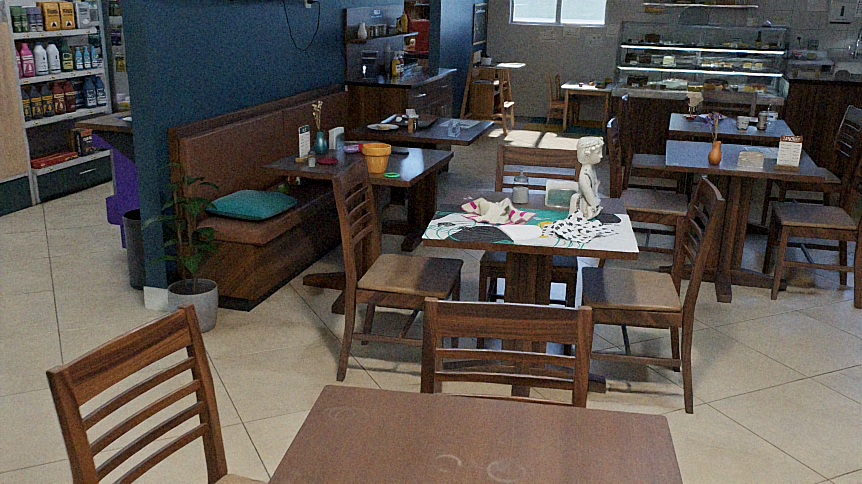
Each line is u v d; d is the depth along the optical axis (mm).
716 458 3050
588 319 2016
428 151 4578
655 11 7750
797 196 6908
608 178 7388
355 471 1594
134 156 4167
